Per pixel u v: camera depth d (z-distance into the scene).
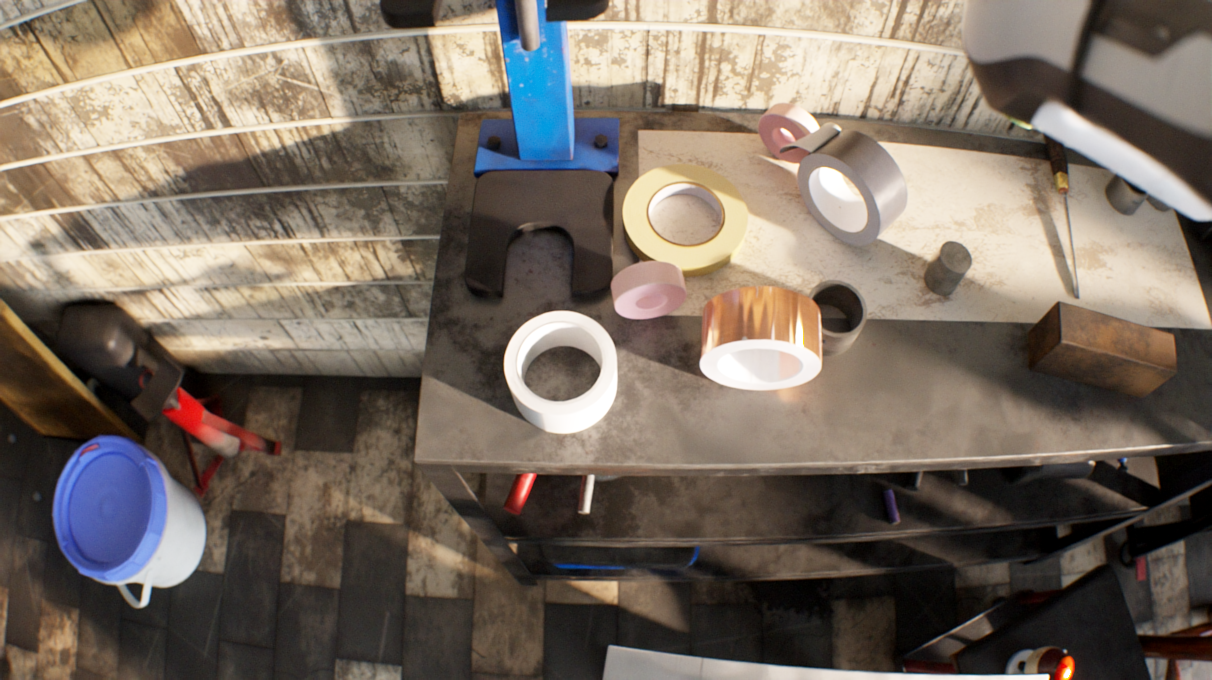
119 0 0.685
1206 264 0.806
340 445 1.630
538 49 0.684
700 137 0.865
